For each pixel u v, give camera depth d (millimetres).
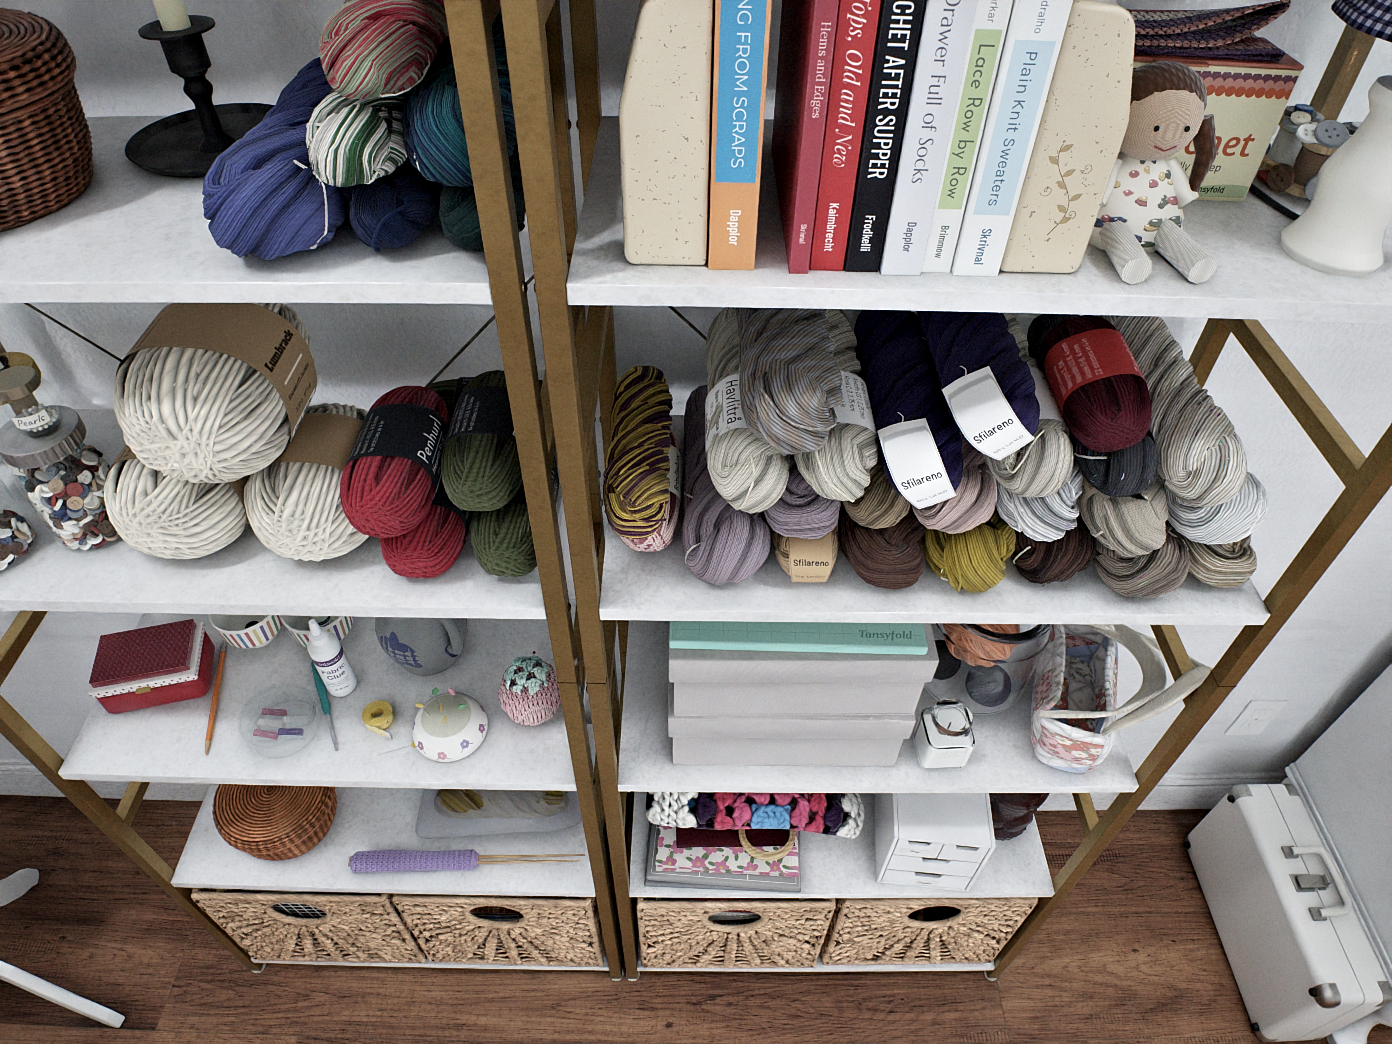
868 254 587
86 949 1603
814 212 562
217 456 723
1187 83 568
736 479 722
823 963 1552
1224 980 1603
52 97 603
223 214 549
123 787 1782
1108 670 1082
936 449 716
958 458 733
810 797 1296
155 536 805
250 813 1269
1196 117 577
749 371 716
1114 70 504
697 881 1299
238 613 828
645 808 1401
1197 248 589
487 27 473
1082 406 714
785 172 622
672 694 1024
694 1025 1544
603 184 684
